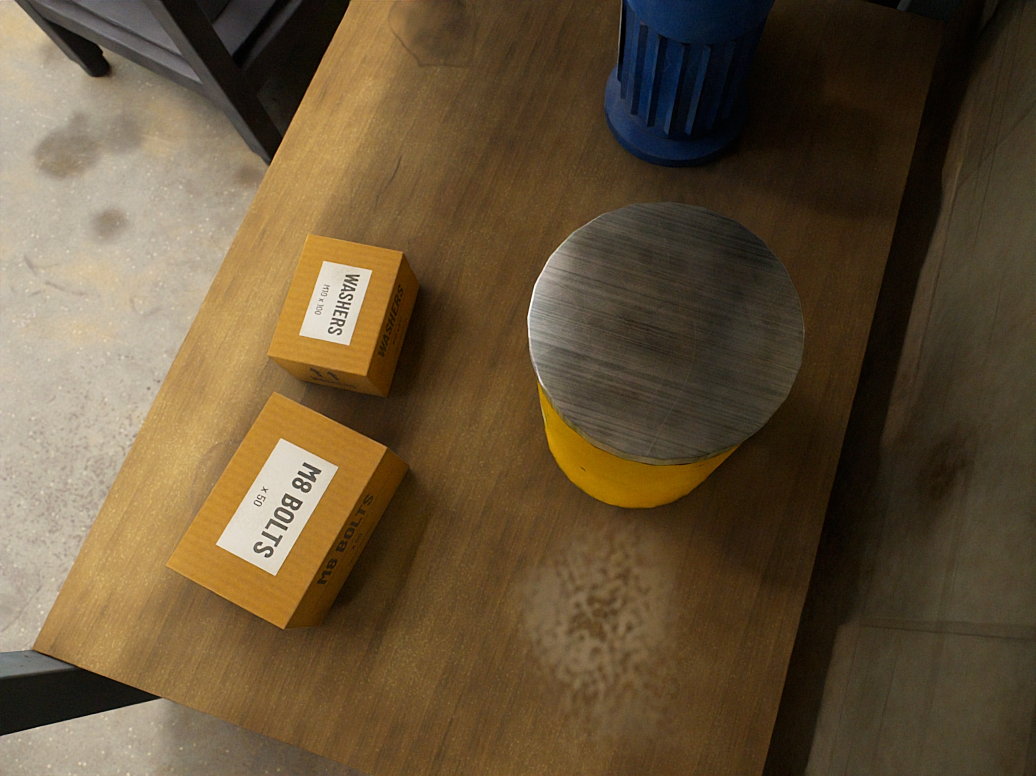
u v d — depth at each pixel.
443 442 0.580
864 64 0.666
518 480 0.572
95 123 0.927
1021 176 0.509
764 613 0.544
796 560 0.554
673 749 0.521
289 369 0.564
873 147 0.644
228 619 0.548
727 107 0.603
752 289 0.391
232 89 0.772
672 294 0.391
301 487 0.501
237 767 0.733
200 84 0.780
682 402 0.376
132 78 0.944
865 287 0.610
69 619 0.549
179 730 0.743
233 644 0.543
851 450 0.696
